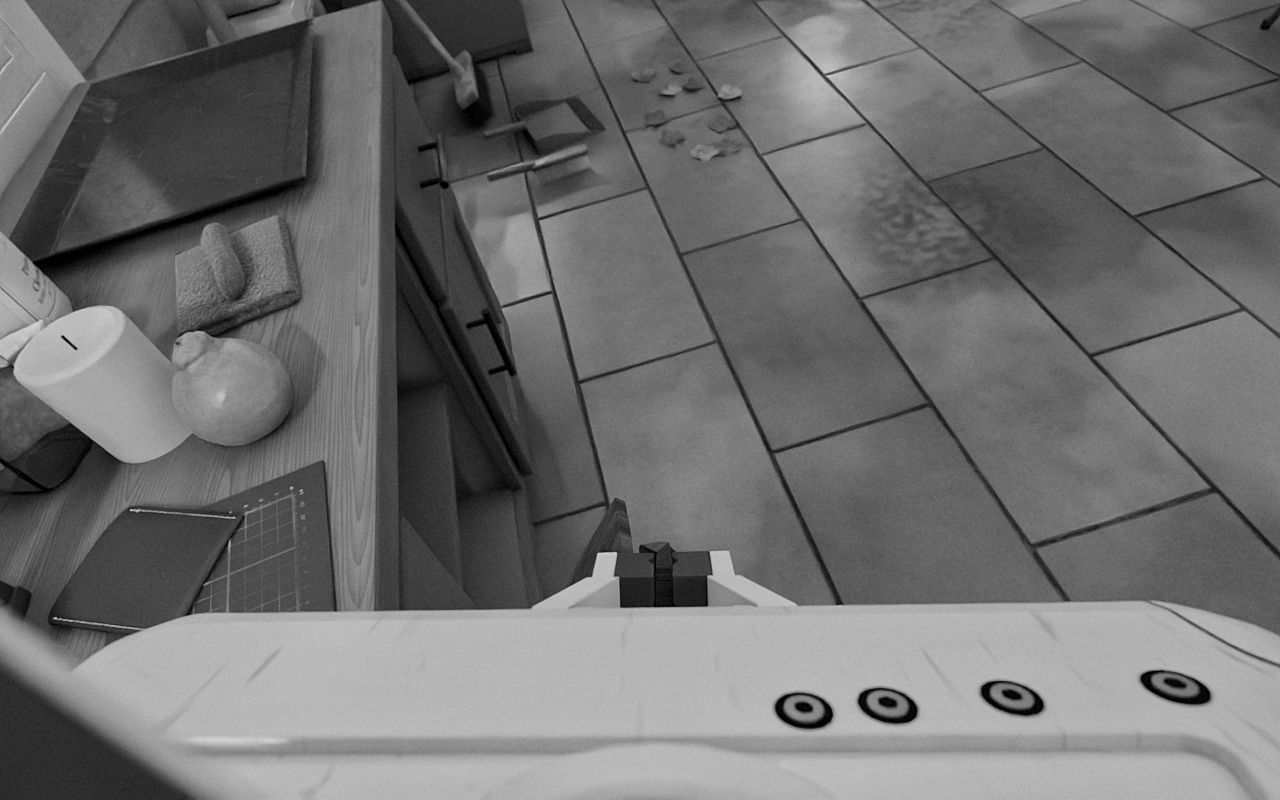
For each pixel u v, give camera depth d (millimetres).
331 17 998
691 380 1411
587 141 2061
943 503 1153
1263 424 1149
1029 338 1338
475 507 1169
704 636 119
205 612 404
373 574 406
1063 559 1063
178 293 595
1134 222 1487
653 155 1956
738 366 1414
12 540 467
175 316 598
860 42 2167
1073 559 1061
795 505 1200
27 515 479
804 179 1772
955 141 1769
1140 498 1104
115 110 898
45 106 935
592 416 1394
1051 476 1152
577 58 2420
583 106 2195
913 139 1803
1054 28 2033
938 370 1326
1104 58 1894
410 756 97
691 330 1500
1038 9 2116
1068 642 114
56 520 472
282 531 431
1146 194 1535
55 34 1013
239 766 96
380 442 476
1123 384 1240
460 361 973
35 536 466
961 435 1229
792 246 1618
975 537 1108
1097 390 1241
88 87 981
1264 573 1004
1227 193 1496
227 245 596
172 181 749
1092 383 1252
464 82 2181
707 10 2493
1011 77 1909
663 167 1910
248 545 429
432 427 925
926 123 1839
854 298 1481
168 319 597
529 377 1491
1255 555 1022
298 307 578
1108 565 1047
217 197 710
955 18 2165
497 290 1693
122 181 769
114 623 404
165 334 584
